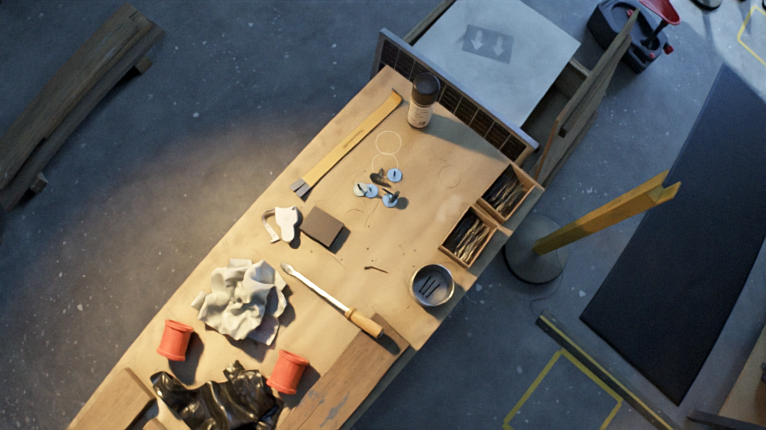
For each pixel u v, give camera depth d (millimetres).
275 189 1200
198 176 1992
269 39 2145
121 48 1970
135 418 1033
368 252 1168
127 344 1826
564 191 1999
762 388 1629
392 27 2165
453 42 1792
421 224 1185
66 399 1758
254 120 2051
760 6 2306
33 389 1759
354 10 2185
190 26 2164
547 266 1880
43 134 1856
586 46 2170
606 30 2048
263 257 1161
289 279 1151
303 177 1199
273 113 2059
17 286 1864
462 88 1513
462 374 1827
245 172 1998
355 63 2118
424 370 1830
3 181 1789
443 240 1141
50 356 1798
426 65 1535
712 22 2255
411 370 1829
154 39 2027
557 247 1684
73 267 1892
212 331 1119
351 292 1146
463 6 1834
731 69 2181
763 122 2112
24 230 1924
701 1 2248
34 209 1948
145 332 1113
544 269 1879
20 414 1729
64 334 1824
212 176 1992
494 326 1870
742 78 2174
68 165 1999
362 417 1785
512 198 1177
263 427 1049
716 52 2205
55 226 1932
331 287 1148
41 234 1922
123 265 1900
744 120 2109
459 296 1147
